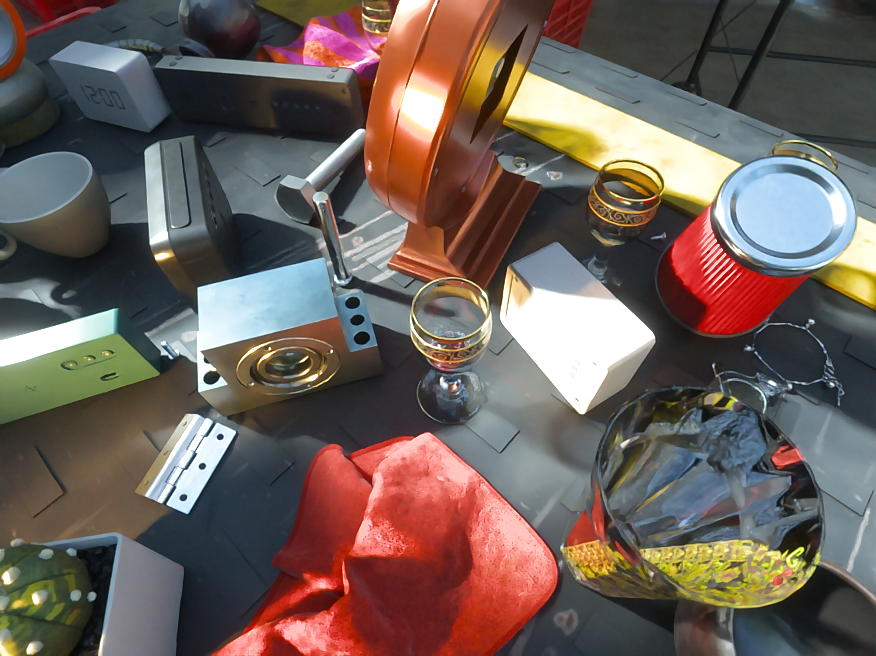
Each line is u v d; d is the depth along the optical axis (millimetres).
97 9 1664
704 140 508
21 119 518
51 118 547
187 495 309
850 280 393
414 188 281
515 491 312
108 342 317
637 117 532
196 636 271
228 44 561
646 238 430
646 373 357
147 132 537
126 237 447
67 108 569
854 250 411
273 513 308
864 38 2078
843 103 1806
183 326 389
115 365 336
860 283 391
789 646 242
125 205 471
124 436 338
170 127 541
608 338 291
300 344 300
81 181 427
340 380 349
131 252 436
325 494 306
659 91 614
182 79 500
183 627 274
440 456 317
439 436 334
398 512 274
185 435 326
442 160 277
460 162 337
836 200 257
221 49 563
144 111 515
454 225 394
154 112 527
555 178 475
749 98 1830
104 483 320
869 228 425
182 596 282
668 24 2161
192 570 290
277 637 249
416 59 233
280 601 278
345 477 299
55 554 208
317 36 536
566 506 305
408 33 230
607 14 2222
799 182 265
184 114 538
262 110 513
